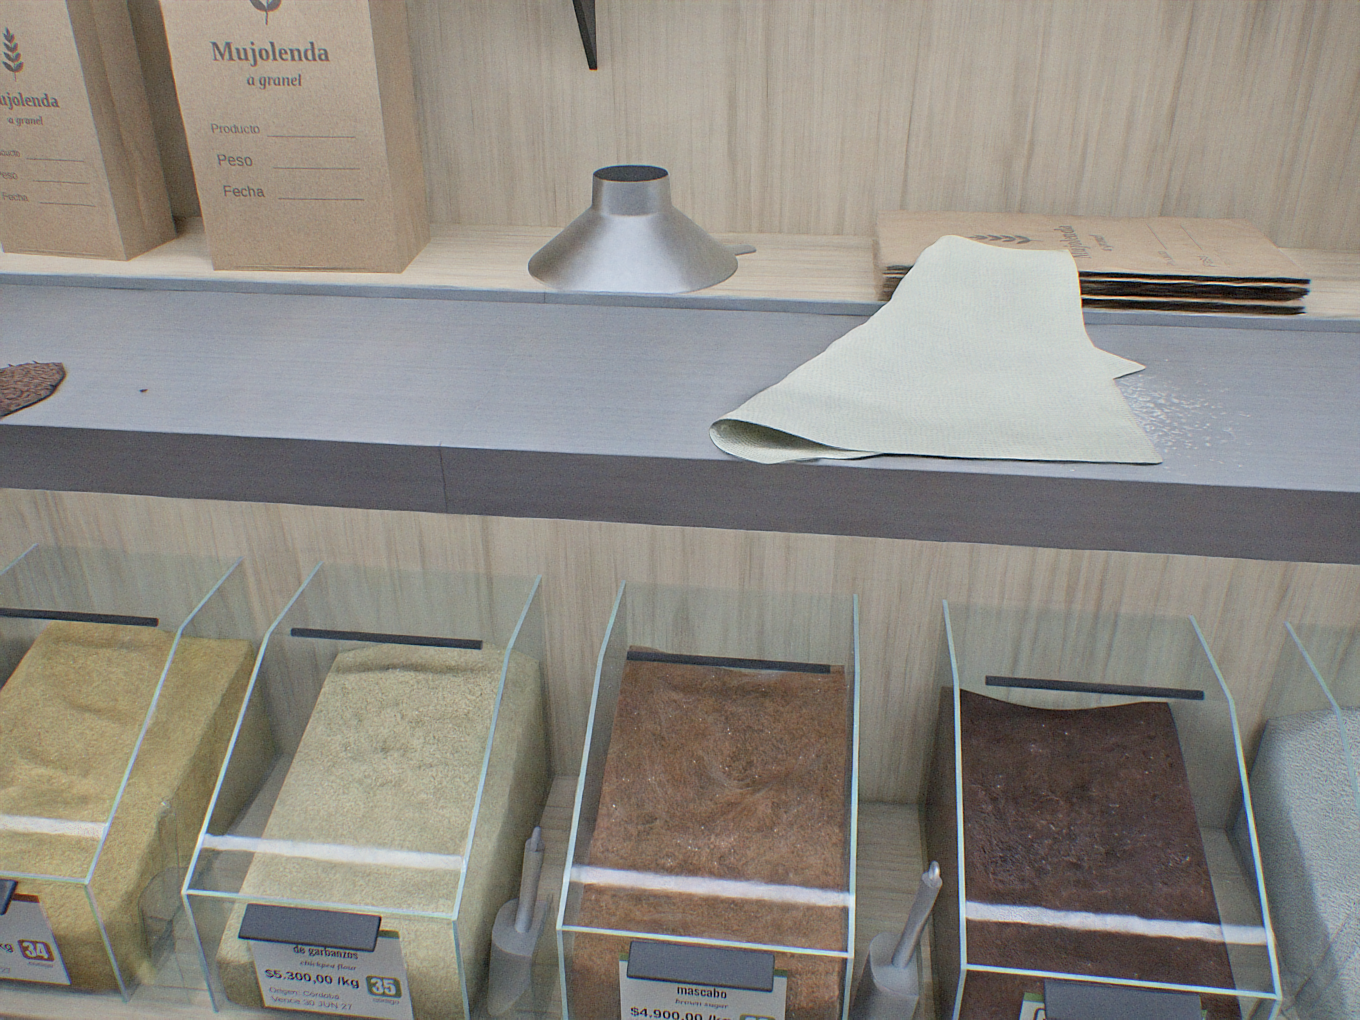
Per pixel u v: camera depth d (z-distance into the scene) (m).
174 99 0.882
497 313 0.711
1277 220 0.825
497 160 0.874
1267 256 0.728
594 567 1.037
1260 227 0.829
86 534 1.089
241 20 0.720
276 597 1.097
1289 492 0.492
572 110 0.849
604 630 1.068
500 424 0.570
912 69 0.808
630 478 0.528
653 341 0.668
